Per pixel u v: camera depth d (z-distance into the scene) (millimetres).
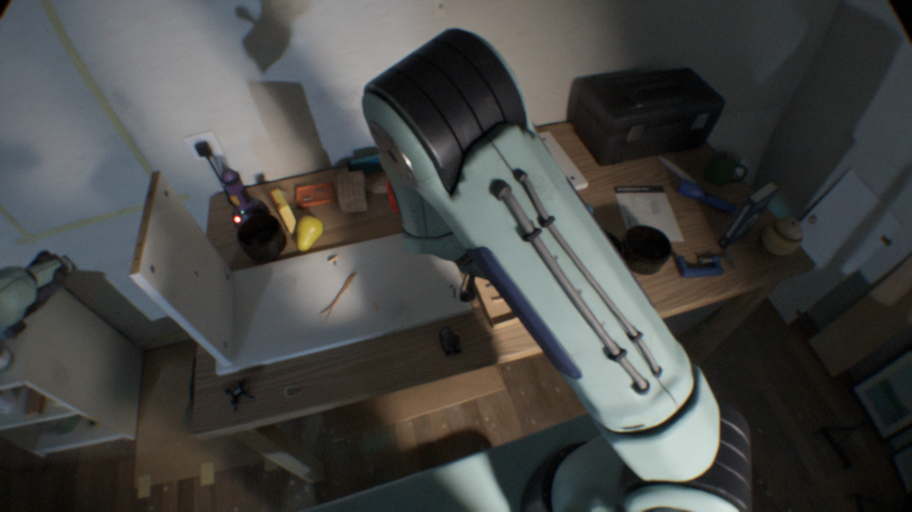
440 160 282
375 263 1116
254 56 1048
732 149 1225
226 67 1048
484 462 589
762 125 1736
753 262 1095
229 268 1089
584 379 337
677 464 341
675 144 1323
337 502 564
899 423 1384
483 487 570
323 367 971
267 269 1117
